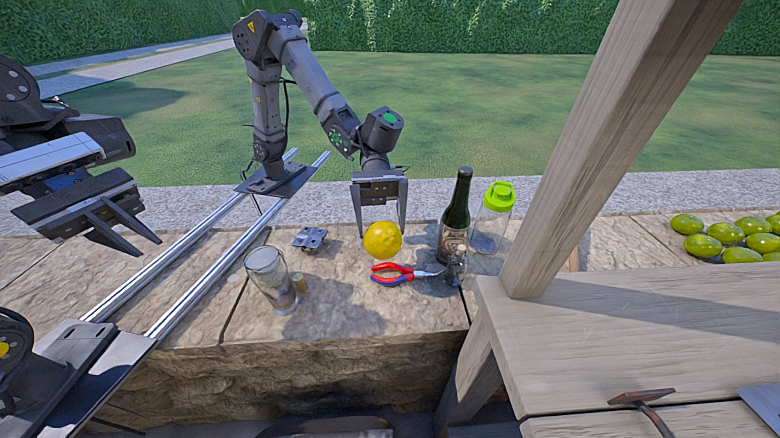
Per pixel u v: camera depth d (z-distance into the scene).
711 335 0.264
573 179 0.189
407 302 0.495
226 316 0.470
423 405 0.832
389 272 0.551
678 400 0.221
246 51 0.501
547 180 0.219
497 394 0.797
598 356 0.247
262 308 0.483
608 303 0.292
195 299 0.485
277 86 0.592
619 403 0.216
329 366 0.587
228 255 0.556
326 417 0.836
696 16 0.127
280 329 0.451
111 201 0.305
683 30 0.130
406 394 0.742
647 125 0.164
